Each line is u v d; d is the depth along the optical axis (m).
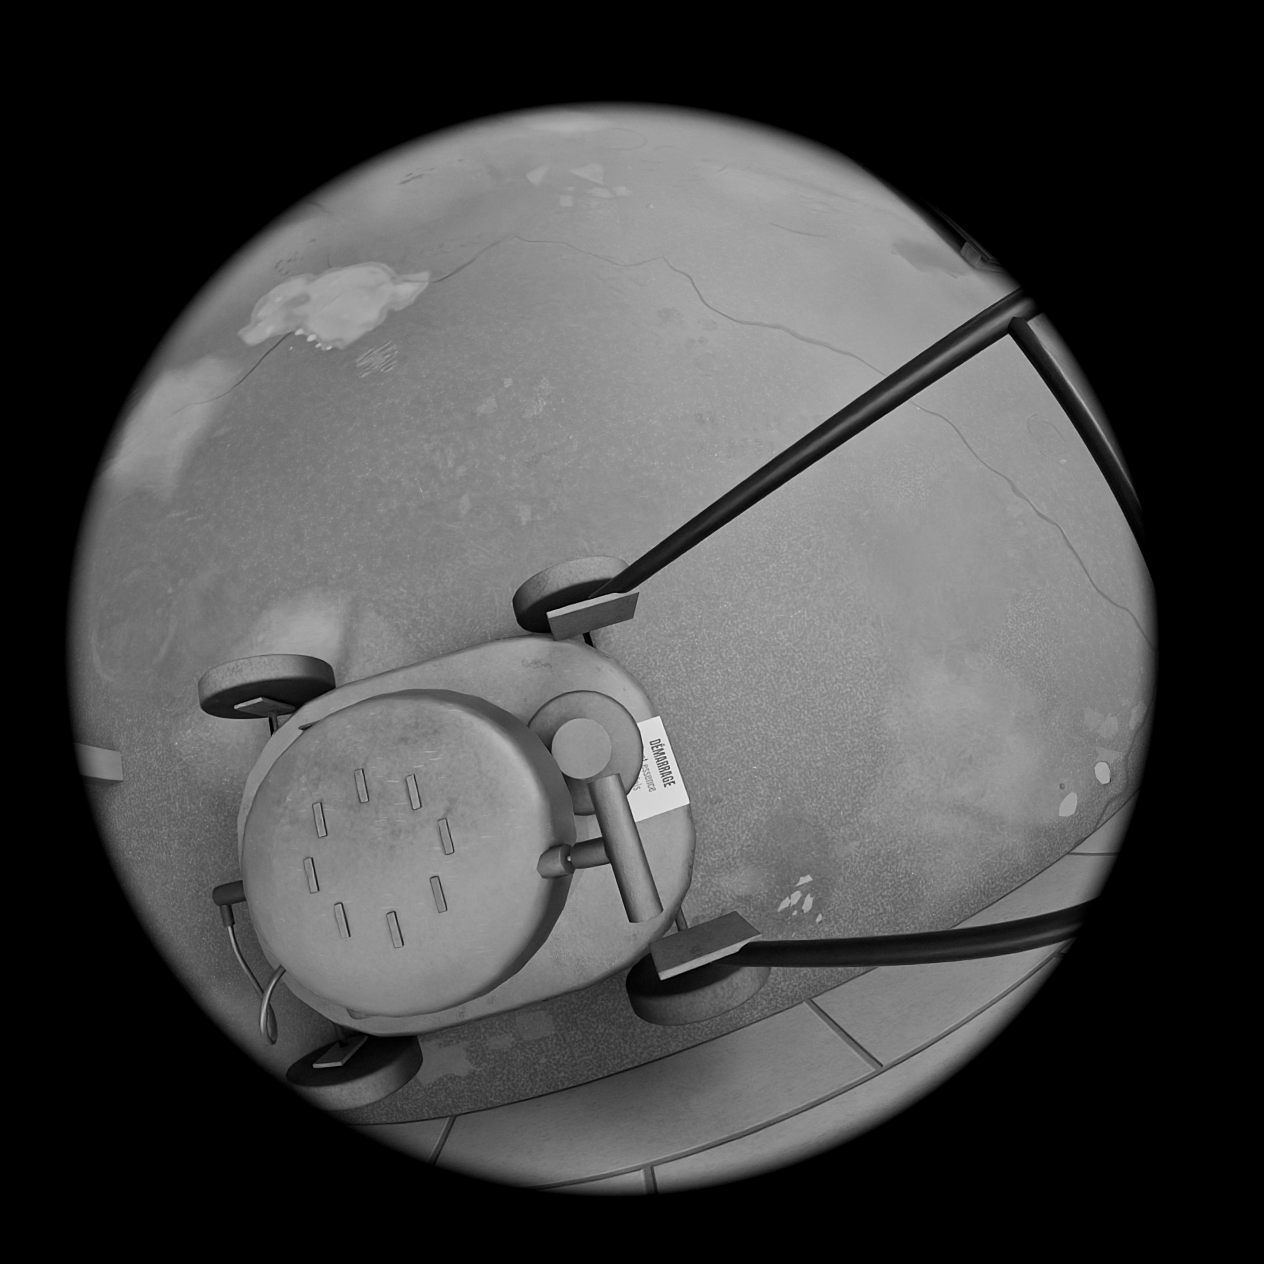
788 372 0.879
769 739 0.686
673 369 0.869
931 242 1.059
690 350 0.884
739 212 1.029
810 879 0.634
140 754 0.643
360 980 0.292
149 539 0.743
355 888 0.304
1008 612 0.757
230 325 0.890
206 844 0.614
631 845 0.292
